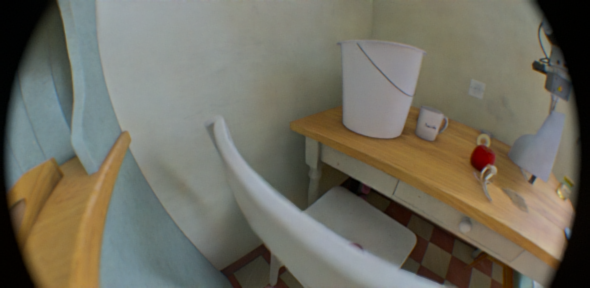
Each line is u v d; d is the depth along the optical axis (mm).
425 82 689
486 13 258
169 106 338
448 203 247
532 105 236
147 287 120
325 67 648
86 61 112
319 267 74
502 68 321
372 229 502
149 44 242
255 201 102
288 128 648
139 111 288
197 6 269
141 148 319
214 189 523
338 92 776
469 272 525
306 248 75
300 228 82
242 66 426
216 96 414
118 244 114
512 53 243
